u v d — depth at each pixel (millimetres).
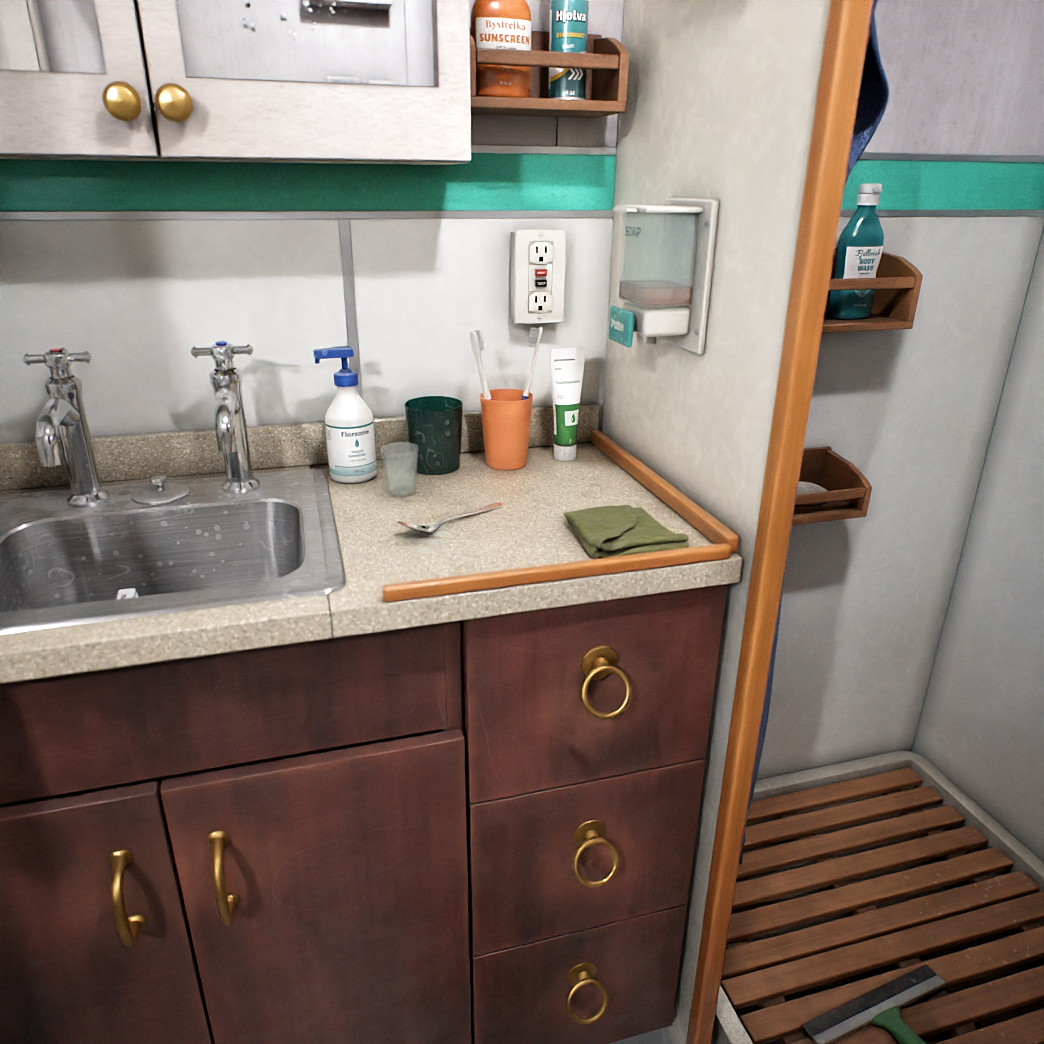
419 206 1042
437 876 922
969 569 1544
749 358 819
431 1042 1030
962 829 1536
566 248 1116
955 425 1432
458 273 1088
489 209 1068
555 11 940
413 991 984
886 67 1144
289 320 1051
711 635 897
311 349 1073
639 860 1007
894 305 1215
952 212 1263
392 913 925
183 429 1067
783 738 1621
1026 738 1457
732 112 804
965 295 1331
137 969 853
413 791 865
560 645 844
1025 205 1297
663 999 1132
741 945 1299
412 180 1028
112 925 823
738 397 847
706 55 839
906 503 1471
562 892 990
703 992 1077
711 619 888
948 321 1342
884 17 1116
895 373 1353
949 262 1298
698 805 998
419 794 869
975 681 1558
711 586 870
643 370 1069
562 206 1093
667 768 958
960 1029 1187
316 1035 967
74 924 809
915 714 1706
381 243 1046
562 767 911
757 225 782
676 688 913
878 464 1418
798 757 1655
